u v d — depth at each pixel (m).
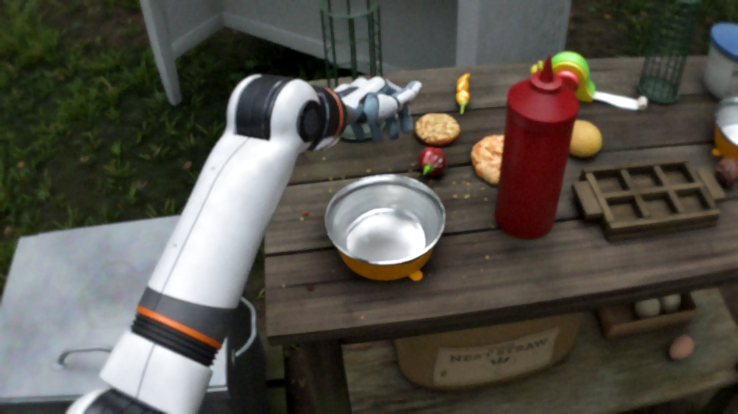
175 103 2.252
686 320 1.213
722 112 0.907
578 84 0.956
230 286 0.497
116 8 2.864
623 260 0.767
